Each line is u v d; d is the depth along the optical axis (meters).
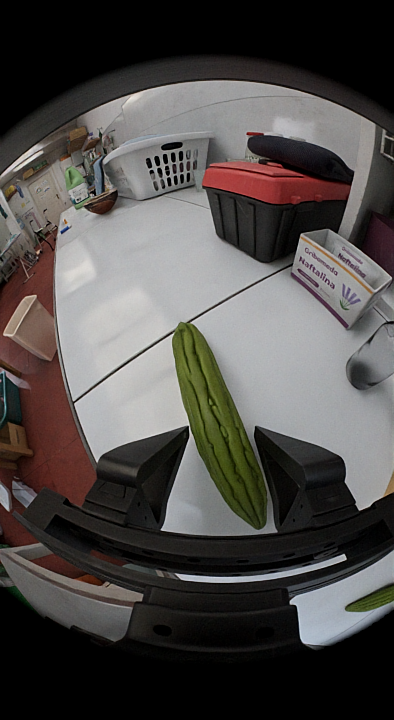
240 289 0.222
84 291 0.255
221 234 0.263
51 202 2.881
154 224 0.339
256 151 0.161
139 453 0.076
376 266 0.149
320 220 0.213
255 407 0.160
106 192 0.434
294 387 0.165
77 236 0.399
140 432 0.157
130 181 0.383
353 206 0.137
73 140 0.846
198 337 0.159
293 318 0.198
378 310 0.198
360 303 0.150
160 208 0.391
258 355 0.182
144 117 0.367
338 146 0.158
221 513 0.122
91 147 1.080
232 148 0.364
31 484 0.854
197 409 0.127
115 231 0.354
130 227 0.350
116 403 0.171
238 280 0.230
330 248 0.197
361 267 0.164
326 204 0.184
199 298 0.220
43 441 1.029
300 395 0.161
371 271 0.156
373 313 0.196
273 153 0.148
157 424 0.160
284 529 0.065
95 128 0.717
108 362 0.191
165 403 0.168
